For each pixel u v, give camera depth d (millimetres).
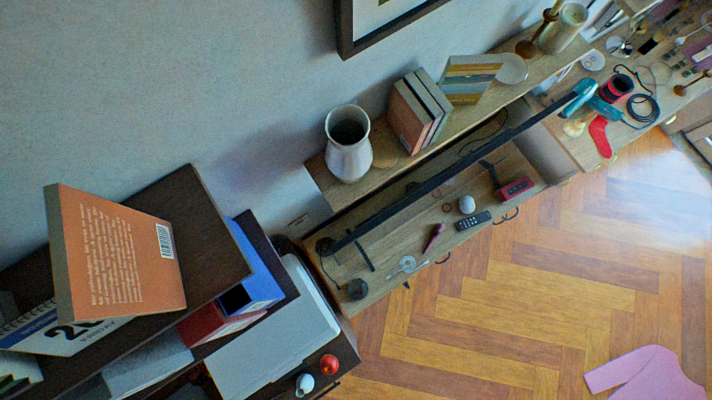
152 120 503
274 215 1209
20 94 366
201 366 1338
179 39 416
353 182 905
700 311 2164
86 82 396
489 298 2178
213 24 425
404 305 2167
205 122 574
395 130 940
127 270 455
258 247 980
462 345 2116
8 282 593
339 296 1675
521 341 2122
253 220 997
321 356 1401
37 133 416
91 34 355
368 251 1724
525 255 2238
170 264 570
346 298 1673
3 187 455
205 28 424
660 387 2063
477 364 2092
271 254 976
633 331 2137
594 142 1600
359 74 723
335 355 1402
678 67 1681
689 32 1732
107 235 436
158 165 601
